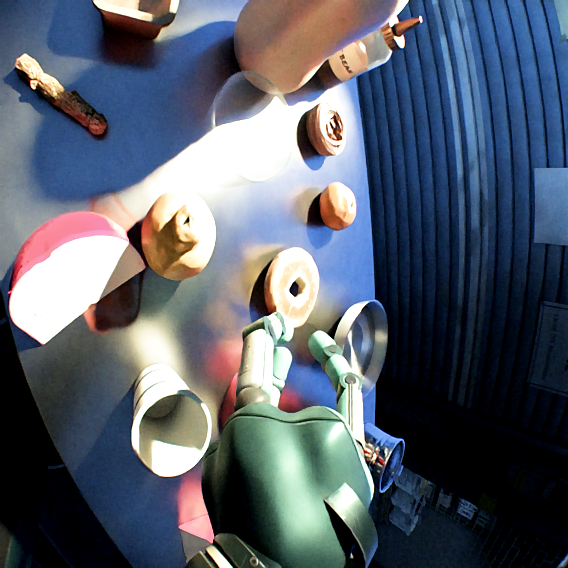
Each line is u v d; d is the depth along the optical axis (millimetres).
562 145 653
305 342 379
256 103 282
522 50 654
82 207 177
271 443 97
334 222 348
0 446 361
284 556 72
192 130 237
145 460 169
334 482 92
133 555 218
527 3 546
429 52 1014
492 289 1090
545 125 692
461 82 942
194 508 276
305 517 82
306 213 354
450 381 1383
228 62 249
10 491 312
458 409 1339
